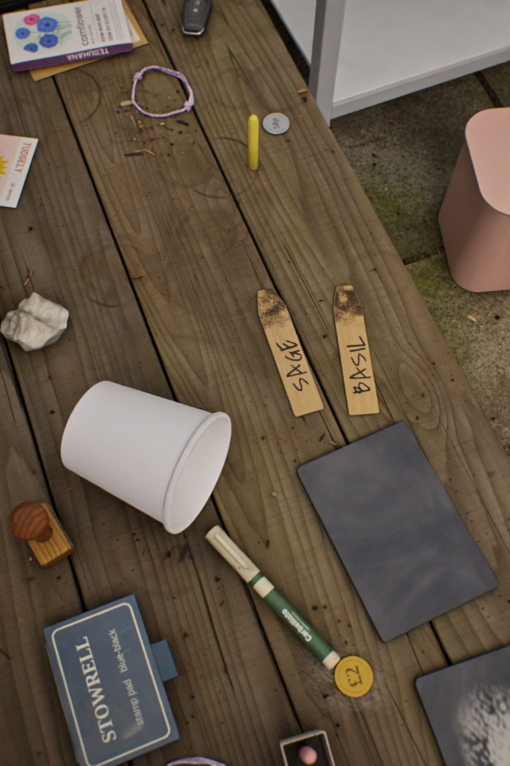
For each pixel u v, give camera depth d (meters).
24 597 0.592
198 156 0.760
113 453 0.557
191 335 0.682
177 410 0.571
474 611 0.591
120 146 0.764
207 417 0.562
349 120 1.795
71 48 0.806
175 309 0.692
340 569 0.602
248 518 0.618
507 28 1.603
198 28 0.814
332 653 0.567
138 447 0.551
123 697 0.551
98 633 0.568
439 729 0.552
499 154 1.404
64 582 0.596
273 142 0.768
